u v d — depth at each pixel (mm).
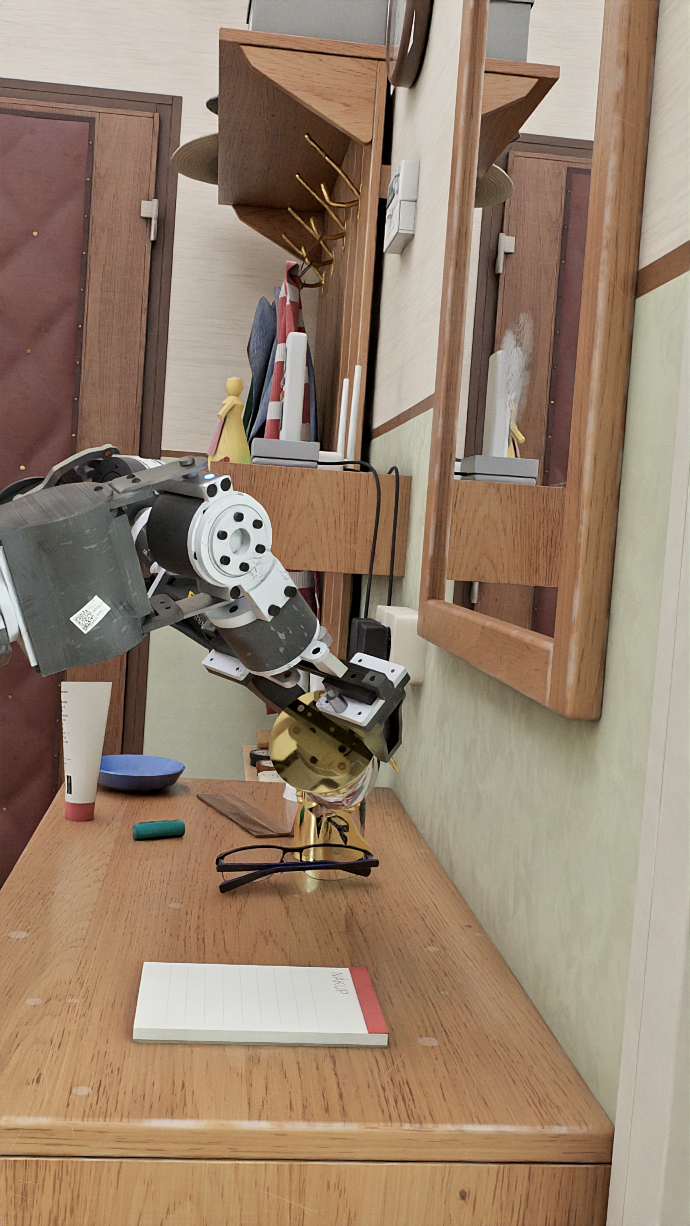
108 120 2665
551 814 777
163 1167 600
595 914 680
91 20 2665
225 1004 729
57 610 667
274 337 2375
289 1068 668
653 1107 569
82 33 2665
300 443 1457
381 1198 613
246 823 1197
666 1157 553
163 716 2790
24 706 2726
